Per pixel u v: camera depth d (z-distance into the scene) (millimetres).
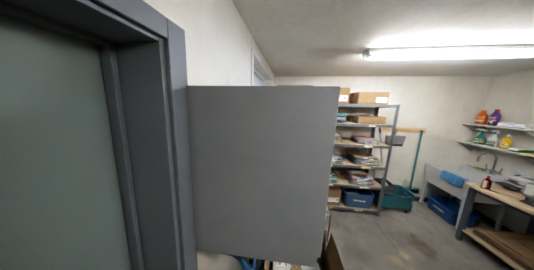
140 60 342
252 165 416
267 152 404
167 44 340
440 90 2116
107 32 293
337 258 785
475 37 973
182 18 397
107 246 380
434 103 2152
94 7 221
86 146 329
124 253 422
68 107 299
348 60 1496
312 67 1786
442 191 2340
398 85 2173
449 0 652
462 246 1625
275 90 374
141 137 376
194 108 410
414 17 778
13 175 244
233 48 734
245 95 386
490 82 2026
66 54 292
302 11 750
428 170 2221
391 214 2096
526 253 1328
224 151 420
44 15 240
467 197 1640
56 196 291
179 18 386
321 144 382
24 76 248
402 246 1609
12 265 248
